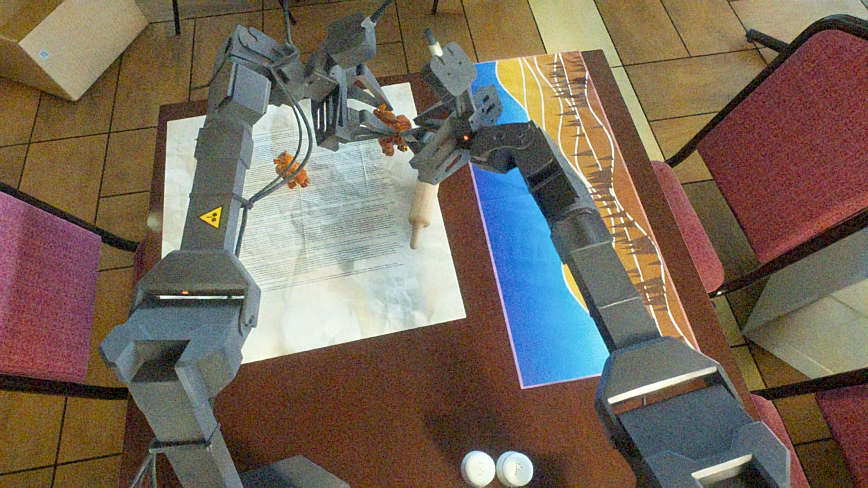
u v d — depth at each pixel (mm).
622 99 972
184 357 351
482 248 830
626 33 2100
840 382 907
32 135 1871
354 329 769
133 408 718
